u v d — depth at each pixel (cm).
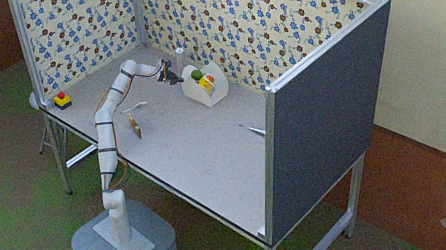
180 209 385.7
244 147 320.7
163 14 374.9
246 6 325.5
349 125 285.4
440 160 312.2
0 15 491.5
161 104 351.6
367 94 288.0
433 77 289.1
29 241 370.4
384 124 323.0
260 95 354.6
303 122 245.1
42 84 351.7
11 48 511.8
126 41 391.4
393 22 287.2
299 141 249.2
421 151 316.9
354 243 359.9
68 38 353.5
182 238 367.7
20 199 397.7
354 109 282.5
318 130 259.8
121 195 308.6
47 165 421.7
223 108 346.6
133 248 323.8
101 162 312.1
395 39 291.3
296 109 235.7
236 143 323.3
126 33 388.6
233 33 342.9
